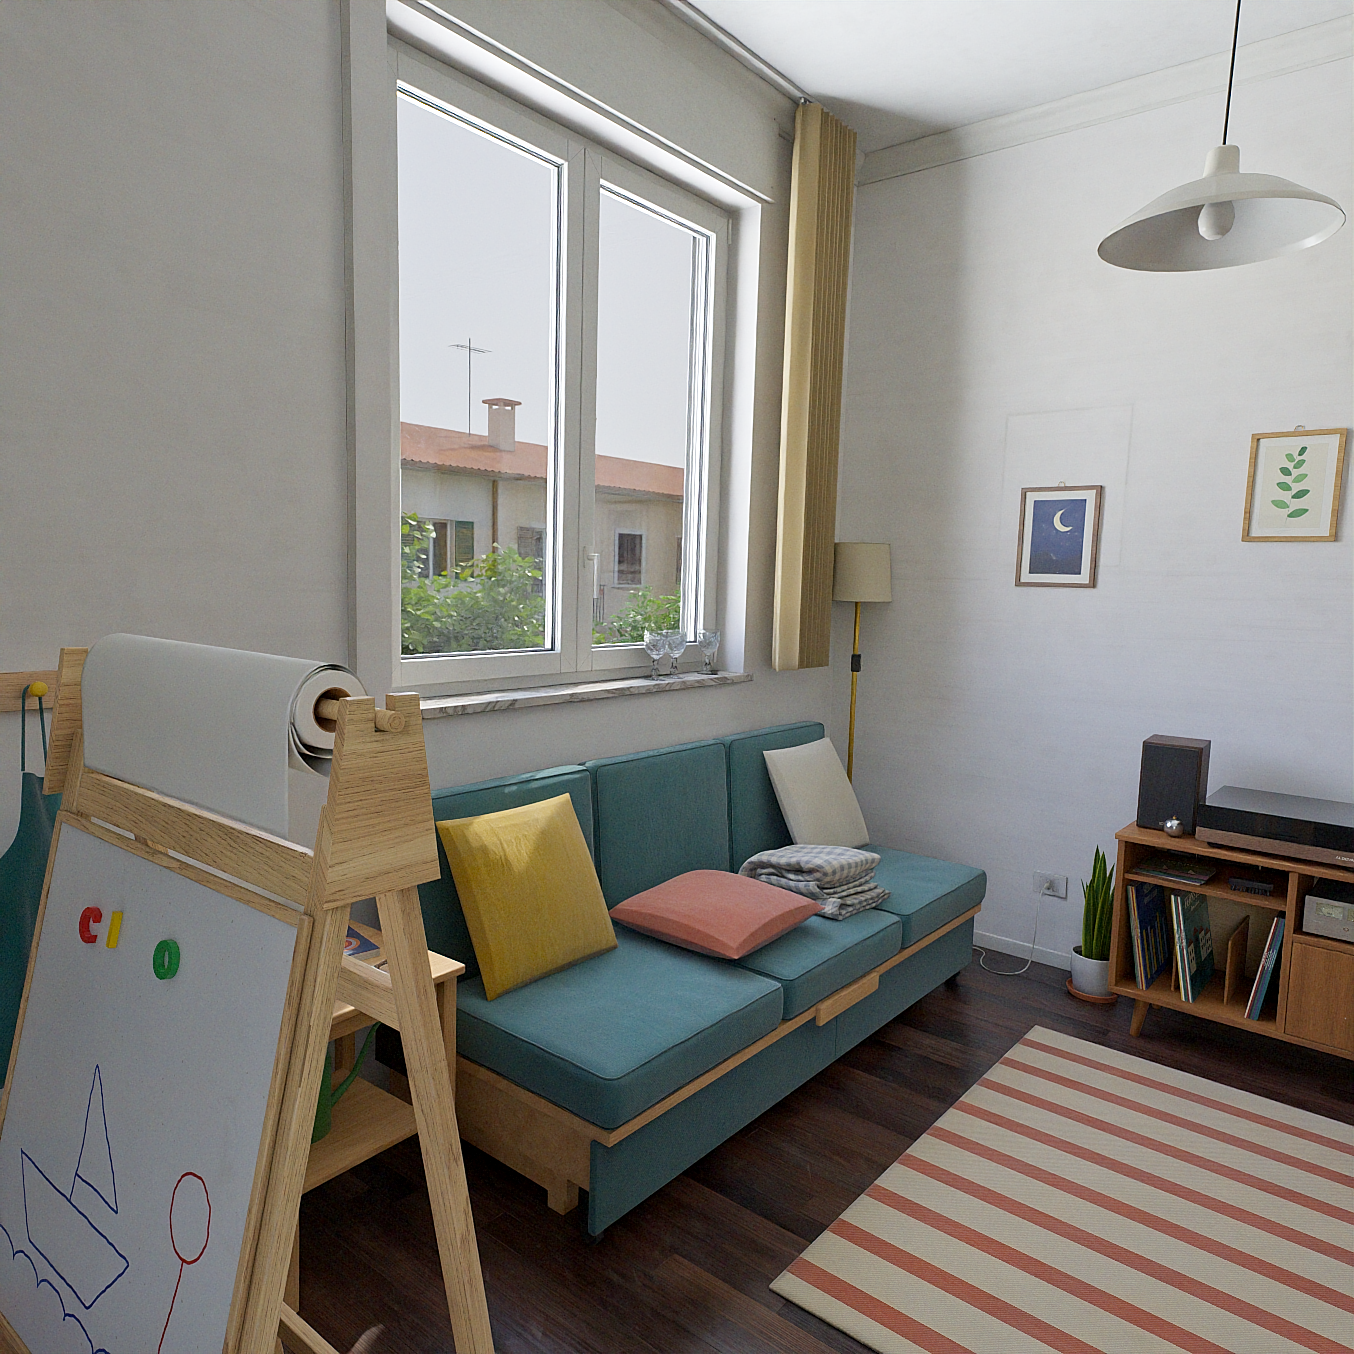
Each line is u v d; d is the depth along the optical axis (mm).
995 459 3604
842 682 4065
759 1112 2421
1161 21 2875
